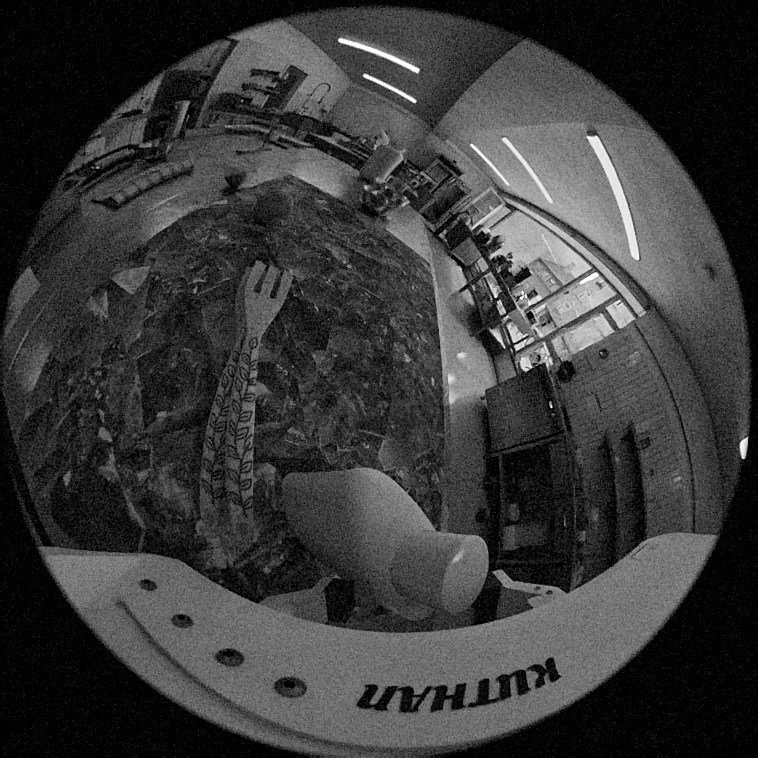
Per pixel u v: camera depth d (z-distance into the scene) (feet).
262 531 0.483
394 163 2.430
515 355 10.202
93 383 0.260
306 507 0.359
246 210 0.892
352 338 1.004
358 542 0.217
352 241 1.397
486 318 9.761
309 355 0.828
